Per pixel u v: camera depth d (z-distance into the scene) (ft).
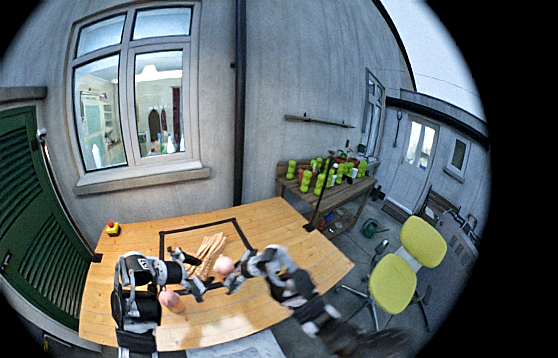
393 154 6.132
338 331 0.374
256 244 2.246
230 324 1.090
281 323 2.461
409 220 1.725
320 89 3.626
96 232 2.939
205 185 3.617
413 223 1.608
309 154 4.470
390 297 1.140
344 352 0.197
